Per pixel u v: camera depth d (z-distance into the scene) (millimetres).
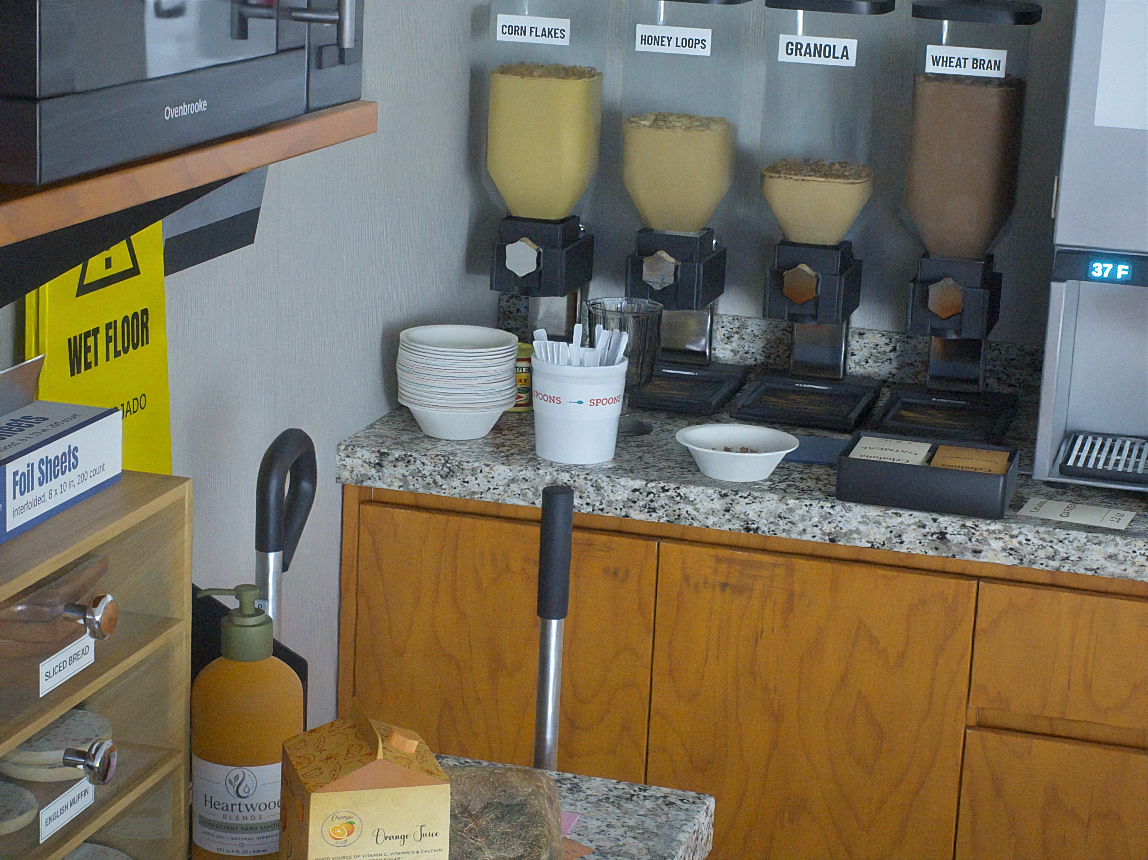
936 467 2968
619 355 3145
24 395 1733
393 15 3189
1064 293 3047
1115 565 2923
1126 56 2952
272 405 2940
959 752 3046
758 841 3142
